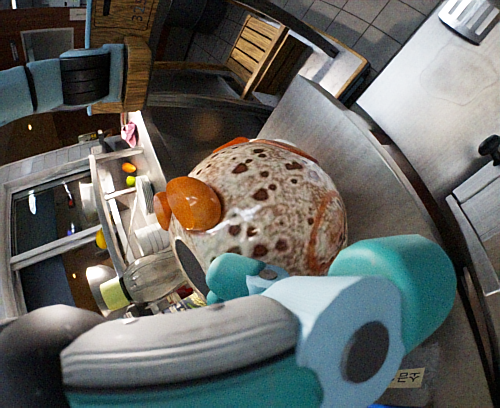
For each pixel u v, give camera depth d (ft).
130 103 1.131
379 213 0.462
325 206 0.315
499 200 0.249
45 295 2.099
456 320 0.298
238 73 2.848
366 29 1.881
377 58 2.003
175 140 2.154
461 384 0.248
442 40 0.408
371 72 2.178
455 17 0.299
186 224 0.301
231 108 2.396
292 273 0.286
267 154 0.343
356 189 0.499
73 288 6.343
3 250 1.527
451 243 1.569
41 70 0.512
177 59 5.517
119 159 3.624
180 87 3.039
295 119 0.576
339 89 2.242
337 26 2.174
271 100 3.165
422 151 0.707
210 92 3.377
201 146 2.298
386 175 0.421
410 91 0.646
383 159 0.416
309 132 0.556
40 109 0.637
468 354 0.252
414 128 0.703
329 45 1.848
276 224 0.282
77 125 5.254
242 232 0.281
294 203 0.295
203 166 0.370
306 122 0.551
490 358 0.450
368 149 0.438
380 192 0.446
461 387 0.245
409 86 0.639
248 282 0.183
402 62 0.610
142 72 0.975
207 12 3.465
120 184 3.416
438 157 0.648
